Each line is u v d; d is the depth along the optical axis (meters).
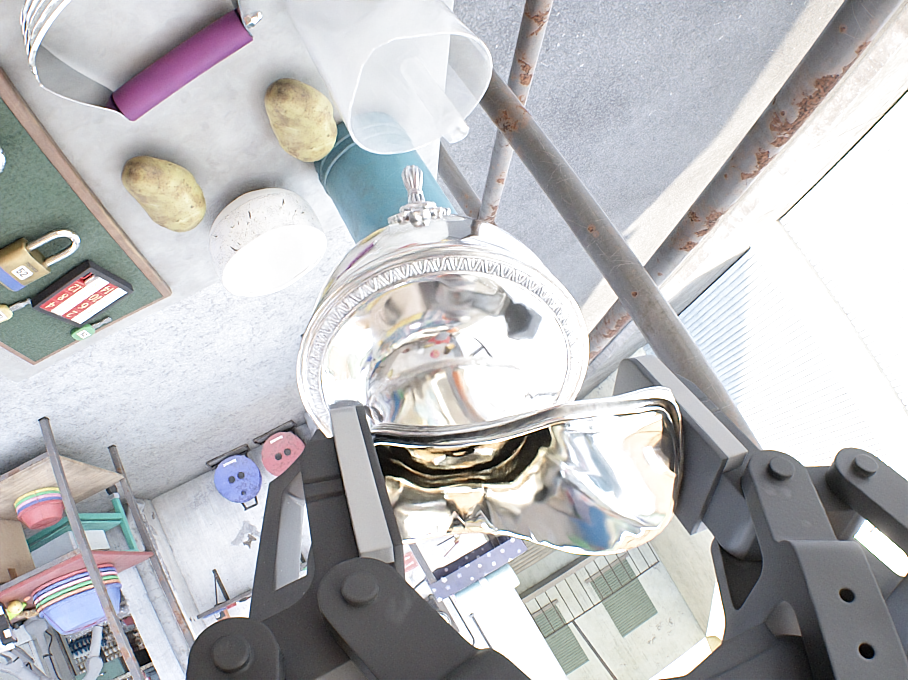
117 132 0.422
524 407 0.116
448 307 0.139
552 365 0.155
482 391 0.122
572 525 0.129
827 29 0.396
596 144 2.243
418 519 0.141
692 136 2.689
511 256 0.138
